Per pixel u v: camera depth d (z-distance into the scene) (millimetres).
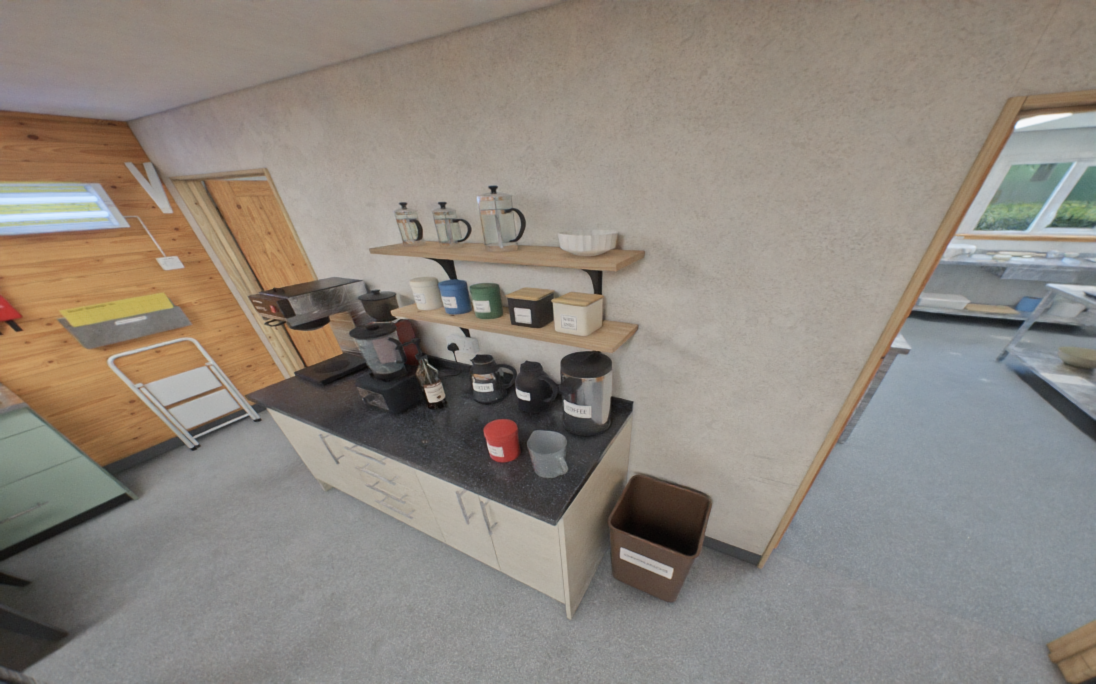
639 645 1305
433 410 1426
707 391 1208
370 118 1221
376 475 1386
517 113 999
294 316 1460
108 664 1296
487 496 1036
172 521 1866
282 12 834
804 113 746
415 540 1725
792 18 684
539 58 905
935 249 760
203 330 2388
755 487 1339
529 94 960
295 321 1466
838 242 836
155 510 1936
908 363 3244
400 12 850
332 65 1176
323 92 1249
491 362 1394
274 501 1971
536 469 1109
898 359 3322
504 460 1137
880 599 1425
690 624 1362
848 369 974
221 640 1356
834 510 1816
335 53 1082
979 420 2456
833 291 893
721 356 1118
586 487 1110
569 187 1046
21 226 1696
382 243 1528
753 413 1176
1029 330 3860
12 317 1732
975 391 2790
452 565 1604
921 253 782
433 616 1413
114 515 1912
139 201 2013
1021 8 572
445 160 1179
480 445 1221
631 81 846
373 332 1276
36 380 1868
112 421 2137
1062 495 1863
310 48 1041
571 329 1107
